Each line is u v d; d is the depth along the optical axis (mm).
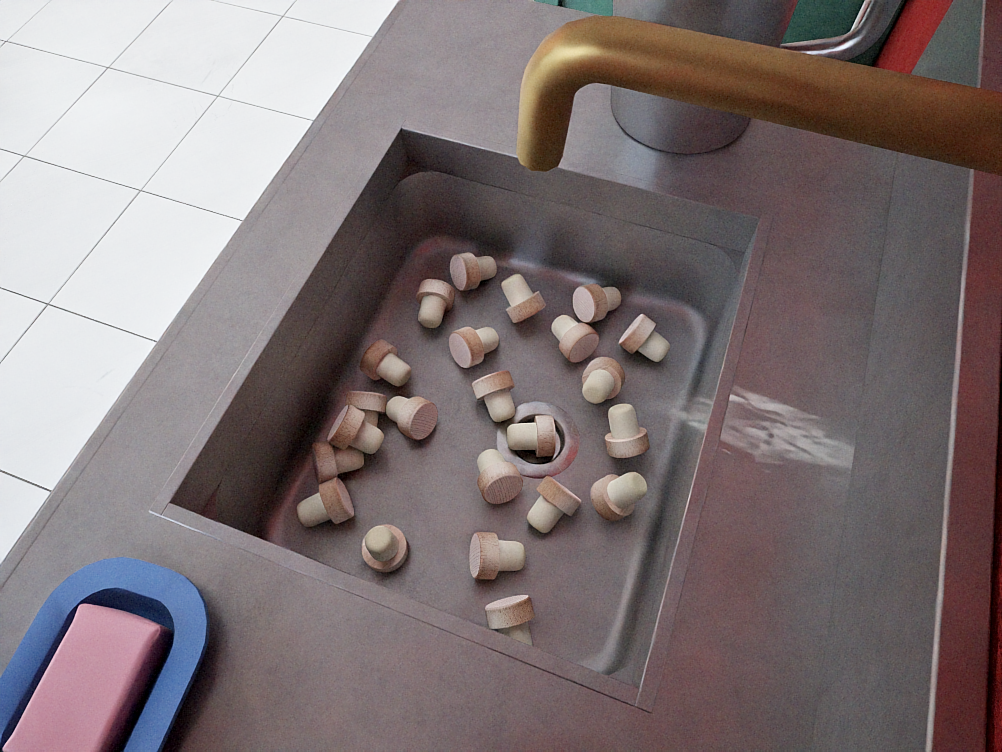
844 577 325
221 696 320
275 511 480
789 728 307
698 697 314
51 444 1304
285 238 449
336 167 478
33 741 292
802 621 329
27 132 1712
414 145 506
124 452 380
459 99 508
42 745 292
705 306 535
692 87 201
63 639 313
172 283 1477
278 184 472
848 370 392
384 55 534
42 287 1481
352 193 465
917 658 238
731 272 480
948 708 221
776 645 324
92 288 1476
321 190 468
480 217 551
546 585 454
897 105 187
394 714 314
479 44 537
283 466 480
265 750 309
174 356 409
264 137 1681
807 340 402
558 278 570
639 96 450
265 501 470
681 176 466
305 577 345
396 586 457
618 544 466
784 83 193
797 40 768
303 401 479
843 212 447
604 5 815
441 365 536
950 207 340
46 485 1265
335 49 1832
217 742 311
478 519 477
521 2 561
